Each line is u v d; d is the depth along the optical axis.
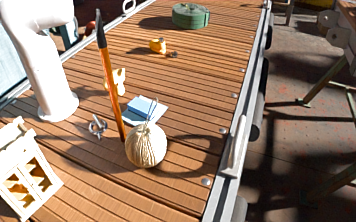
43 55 0.484
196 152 0.501
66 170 0.460
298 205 1.014
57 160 0.478
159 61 0.802
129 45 0.903
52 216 0.381
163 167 0.471
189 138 0.532
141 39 0.949
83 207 0.399
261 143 1.315
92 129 0.537
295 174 1.146
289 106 1.566
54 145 0.511
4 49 0.764
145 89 0.685
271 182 1.117
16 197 0.367
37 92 0.528
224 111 0.613
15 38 0.433
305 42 2.402
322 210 0.985
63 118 0.577
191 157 0.491
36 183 0.391
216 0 1.397
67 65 0.795
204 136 0.537
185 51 0.858
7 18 0.405
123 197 0.418
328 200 1.021
